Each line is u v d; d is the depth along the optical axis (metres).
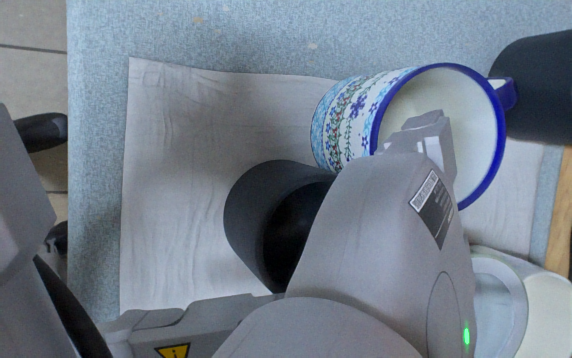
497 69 0.390
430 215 0.151
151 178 0.340
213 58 0.341
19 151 0.066
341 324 0.112
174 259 0.356
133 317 0.174
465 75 0.304
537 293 0.425
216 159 0.353
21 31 1.071
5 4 1.054
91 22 0.313
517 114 0.377
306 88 0.366
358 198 0.154
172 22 0.328
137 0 0.319
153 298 0.356
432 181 0.163
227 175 0.358
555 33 0.369
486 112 0.320
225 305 0.166
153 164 0.339
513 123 0.387
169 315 0.169
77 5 0.311
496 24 0.413
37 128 1.079
